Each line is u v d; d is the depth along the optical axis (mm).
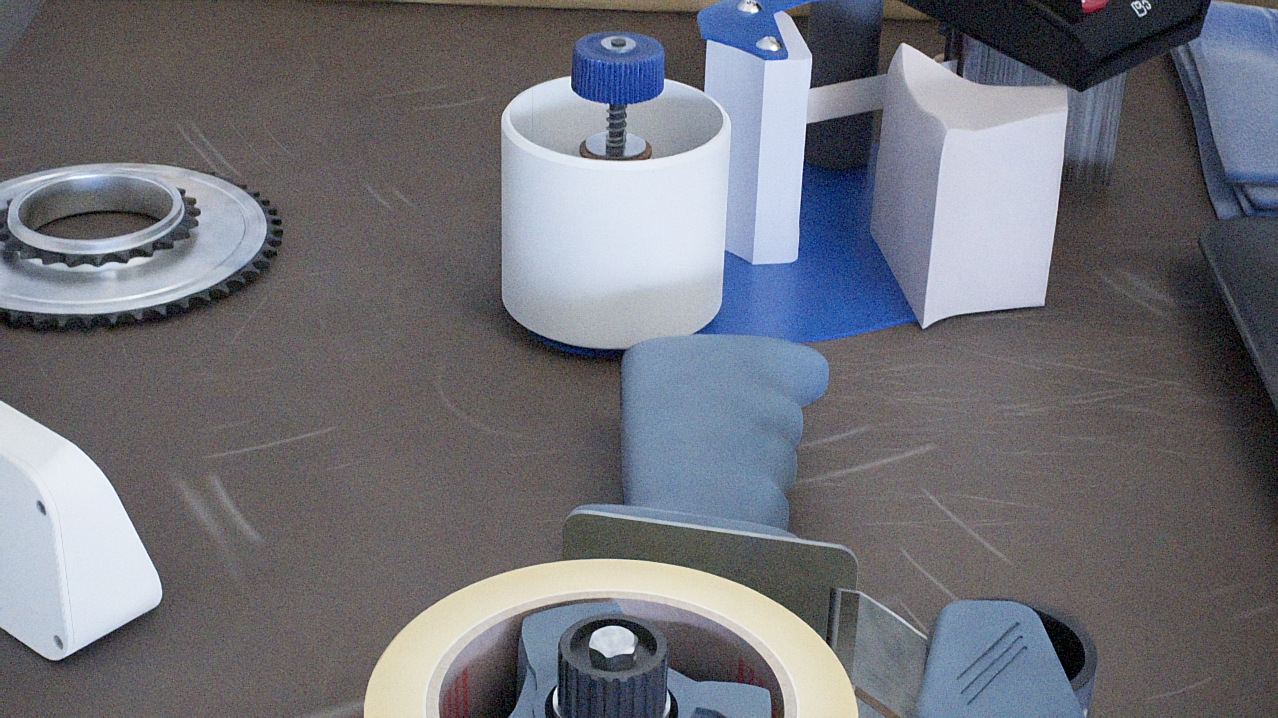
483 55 953
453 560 626
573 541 574
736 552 565
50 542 556
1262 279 778
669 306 719
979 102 745
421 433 685
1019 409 708
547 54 956
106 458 667
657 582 531
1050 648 504
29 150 856
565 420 694
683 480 602
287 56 946
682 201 702
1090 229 823
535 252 714
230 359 721
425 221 813
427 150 867
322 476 662
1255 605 619
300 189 833
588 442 683
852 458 679
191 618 599
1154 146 890
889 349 739
